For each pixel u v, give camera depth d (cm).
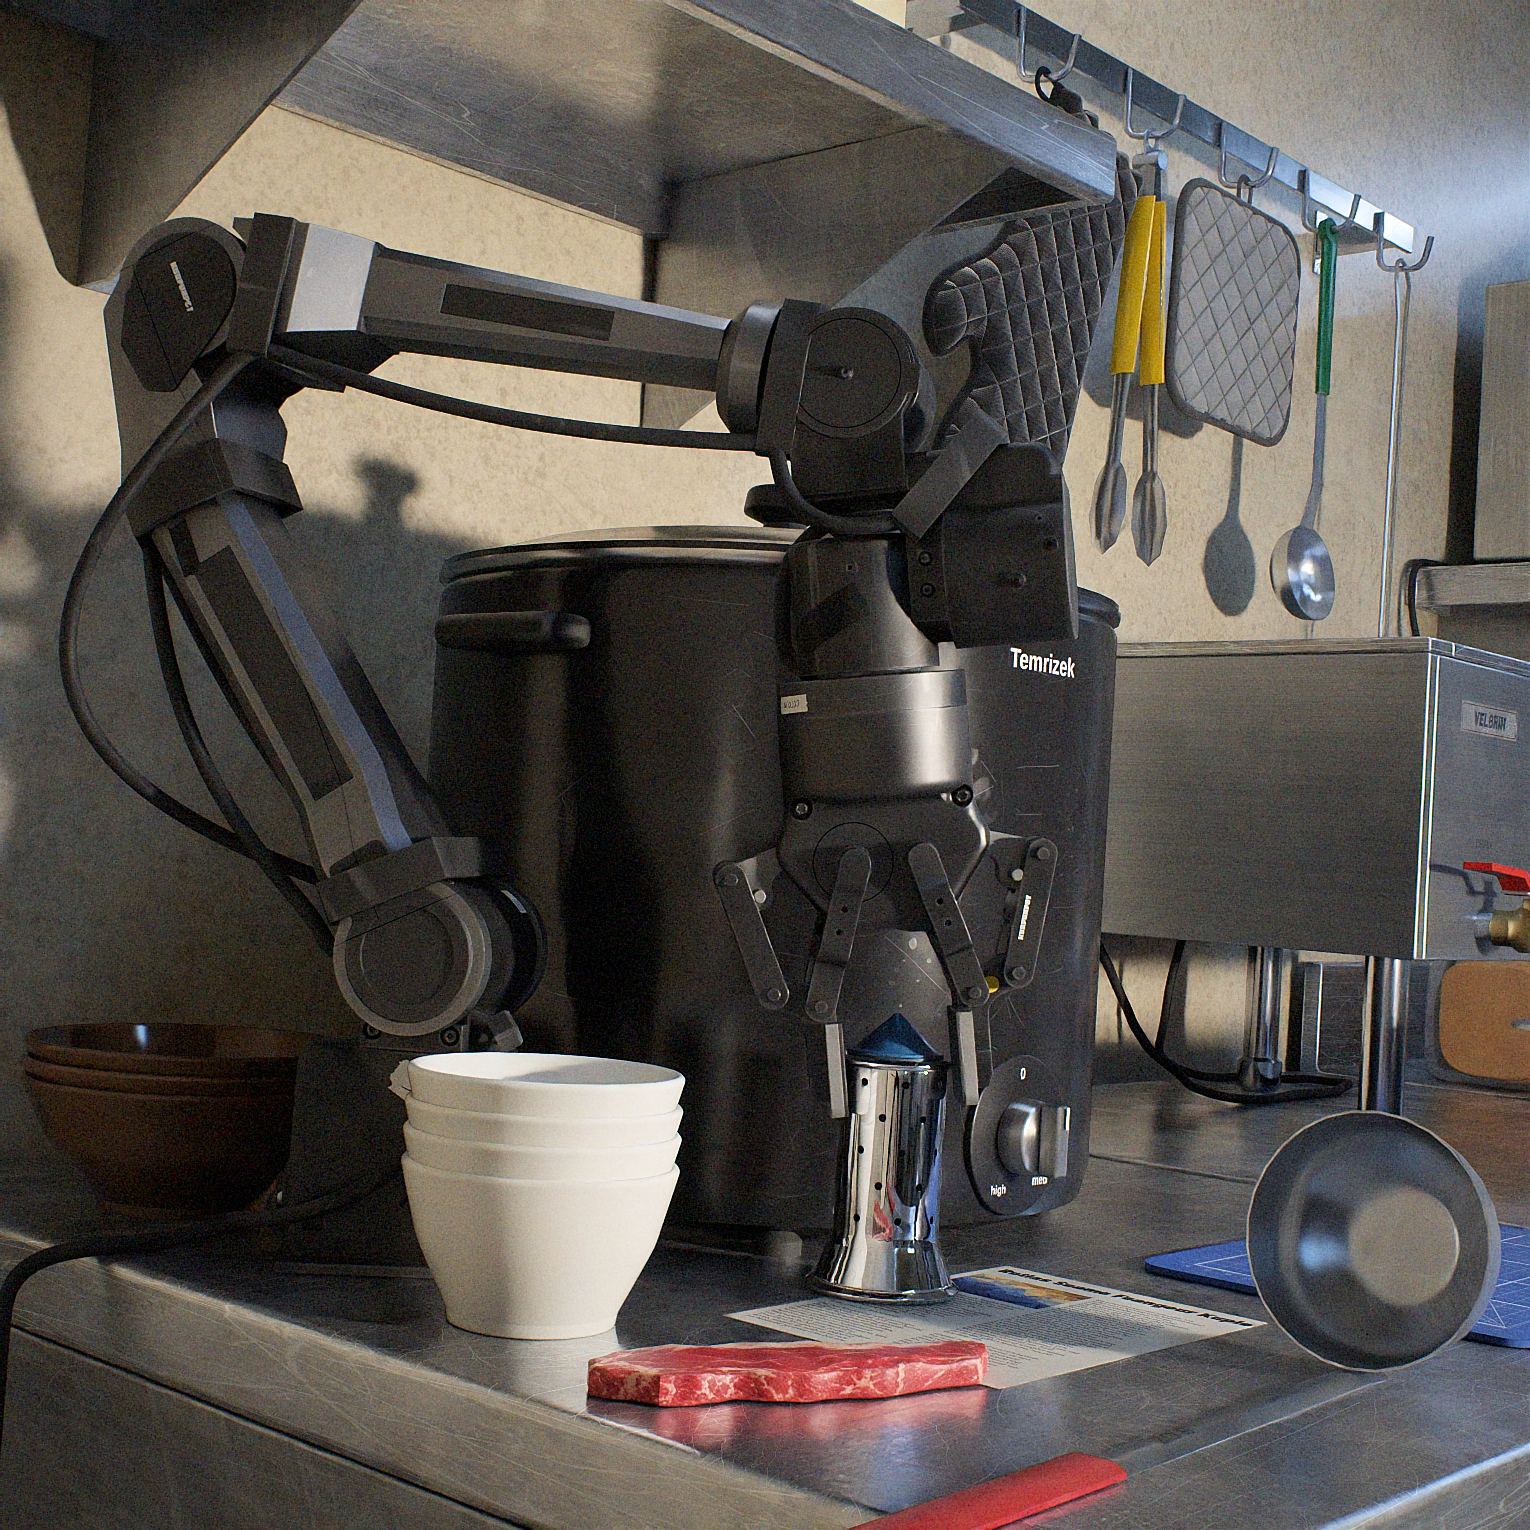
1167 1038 185.8
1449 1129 155.8
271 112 116.6
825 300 127.7
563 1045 92.8
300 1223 82.8
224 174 114.5
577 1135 71.9
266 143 116.4
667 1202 75.5
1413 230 217.8
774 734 90.8
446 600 102.9
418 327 86.1
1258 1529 57.0
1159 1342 78.9
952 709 81.7
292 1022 118.6
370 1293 78.9
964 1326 79.5
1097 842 102.2
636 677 92.3
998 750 94.7
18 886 106.5
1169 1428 66.9
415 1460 68.8
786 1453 61.4
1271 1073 174.0
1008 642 82.2
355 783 84.7
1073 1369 73.8
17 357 106.0
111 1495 80.9
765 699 90.9
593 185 132.4
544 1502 64.6
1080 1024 100.8
